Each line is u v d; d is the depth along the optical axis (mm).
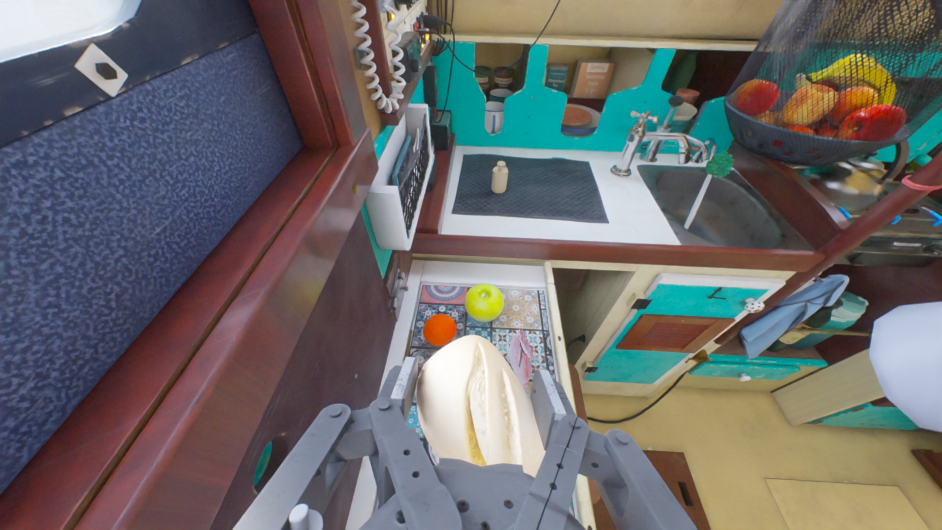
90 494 134
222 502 185
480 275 674
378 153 459
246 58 251
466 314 607
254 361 197
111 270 166
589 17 753
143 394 159
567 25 769
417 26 590
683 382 1334
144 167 179
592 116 1055
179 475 149
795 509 1086
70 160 147
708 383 1329
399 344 560
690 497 1106
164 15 186
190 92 205
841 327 1047
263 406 208
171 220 196
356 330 383
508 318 602
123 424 150
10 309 130
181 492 151
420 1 643
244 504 204
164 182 191
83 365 156
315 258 265
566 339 1252
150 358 172
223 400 174
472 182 848
